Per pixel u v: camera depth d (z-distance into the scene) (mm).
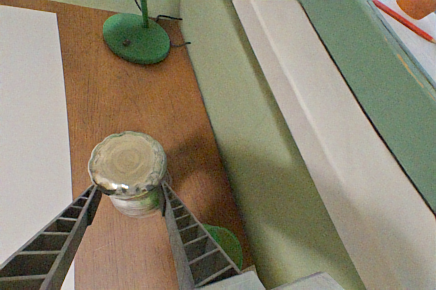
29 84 340
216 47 369
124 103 385
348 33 193
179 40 507
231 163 402
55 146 315
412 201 164
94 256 279
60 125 329
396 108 169
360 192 149
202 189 370
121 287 276
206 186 375
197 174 379
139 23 451
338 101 189
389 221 147
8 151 294
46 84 349
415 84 157
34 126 317
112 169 96
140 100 400
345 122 179
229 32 315
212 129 471
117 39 415
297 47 203
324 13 212
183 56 490
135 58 417
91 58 400
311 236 226
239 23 284
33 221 272
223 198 377
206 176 383
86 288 264
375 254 137
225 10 315
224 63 350
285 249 278
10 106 318
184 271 70
